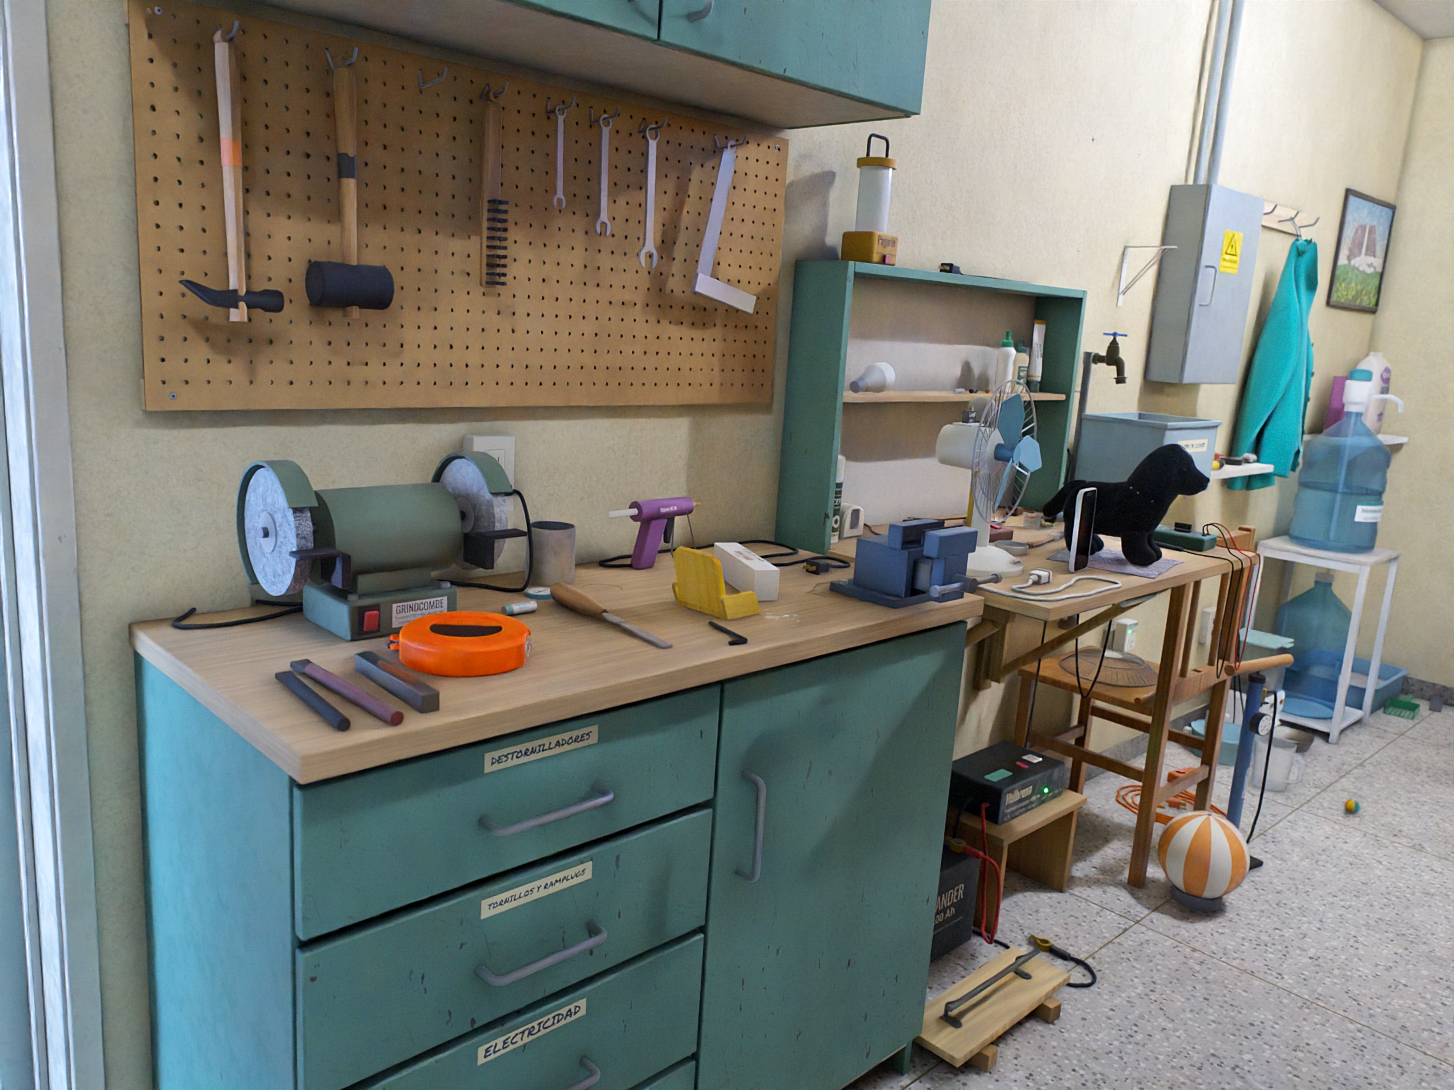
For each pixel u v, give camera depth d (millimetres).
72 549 1281
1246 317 3196
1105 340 2880
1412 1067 2067
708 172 1819
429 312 1522
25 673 1348
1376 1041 2138
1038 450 1993
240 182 1272
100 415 1285
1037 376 2546
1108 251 2804
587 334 1713
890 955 1804
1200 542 2257
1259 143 3293
